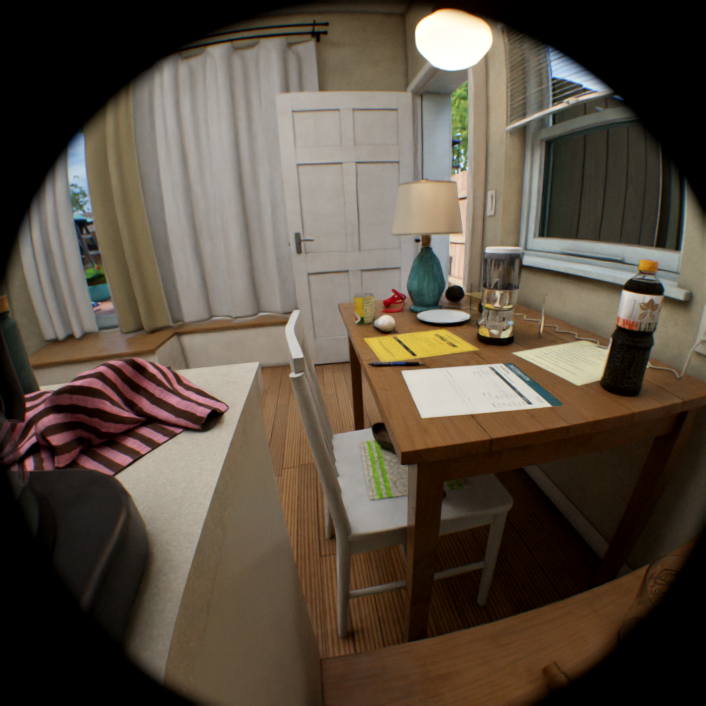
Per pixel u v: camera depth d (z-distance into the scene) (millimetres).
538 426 542
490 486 816
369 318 1167
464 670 440
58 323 2456
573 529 1168
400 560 1116
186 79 2025
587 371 729
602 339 929
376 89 2355
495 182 1463
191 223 2415
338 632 885
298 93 2013
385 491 816
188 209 2363
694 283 663
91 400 253
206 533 193
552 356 821
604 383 644
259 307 2868
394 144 2243
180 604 144
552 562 1053
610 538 997
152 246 2343
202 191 2391
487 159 1494
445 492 782
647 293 534
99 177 2063
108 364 282
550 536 1153
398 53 2258
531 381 697
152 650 120
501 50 1180
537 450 604
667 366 732
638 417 567
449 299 1436
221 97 2062
